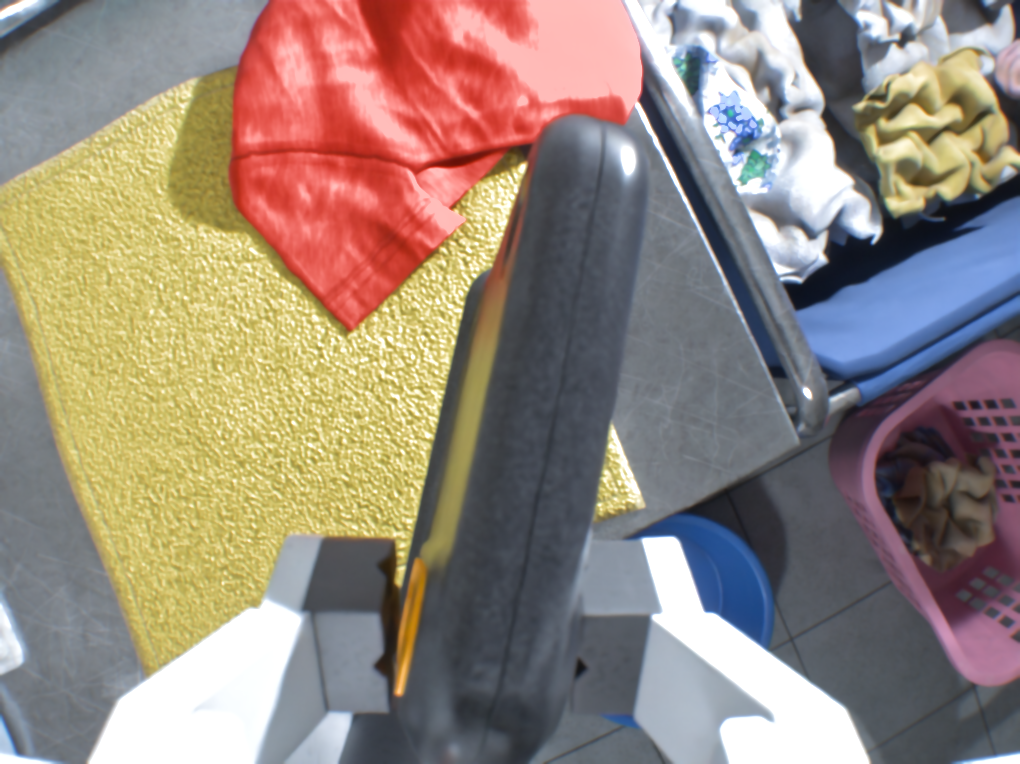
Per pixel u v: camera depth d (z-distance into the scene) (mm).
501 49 388
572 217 87
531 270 86
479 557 79
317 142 395
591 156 89
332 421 408
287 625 84
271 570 408
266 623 84
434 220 395
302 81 385
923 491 1139
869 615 1293
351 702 94
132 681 410
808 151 801
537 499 80
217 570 408
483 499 81
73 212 401
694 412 417
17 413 405
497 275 119
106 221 402
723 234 477
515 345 84
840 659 1293
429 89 392
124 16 403
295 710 87
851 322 700
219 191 404
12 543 406
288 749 88
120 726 68
